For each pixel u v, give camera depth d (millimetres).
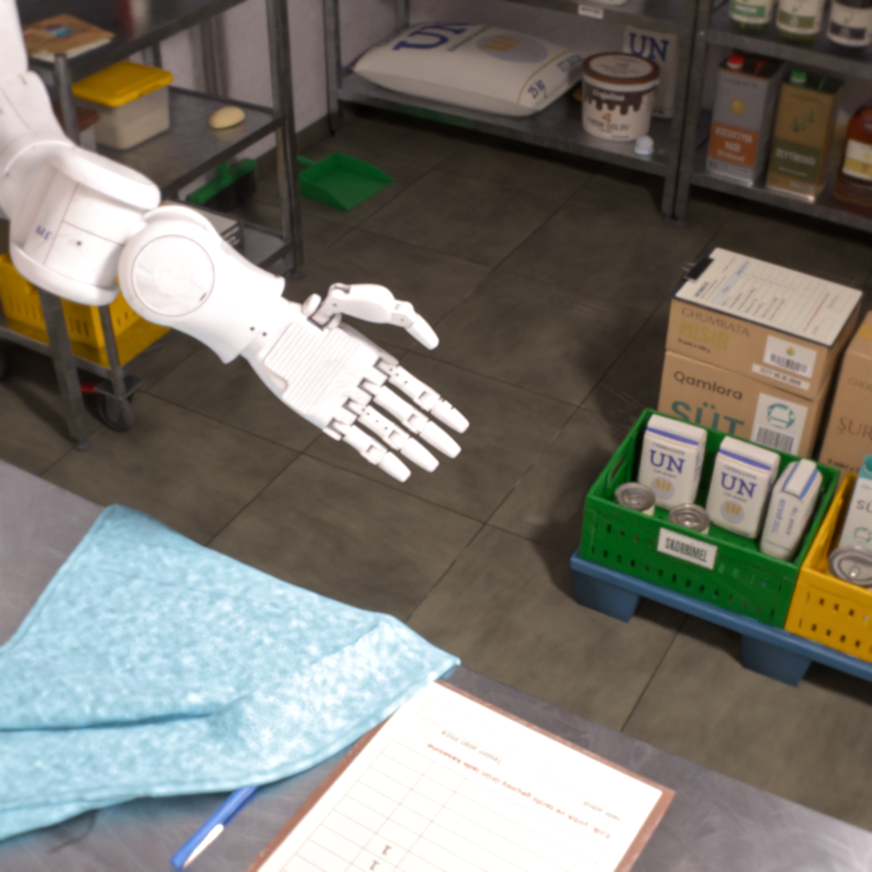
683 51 3111
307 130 3776
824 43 2990
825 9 3214
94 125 2586
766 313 2149
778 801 872
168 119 2718
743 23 3014
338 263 3235
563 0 3199
